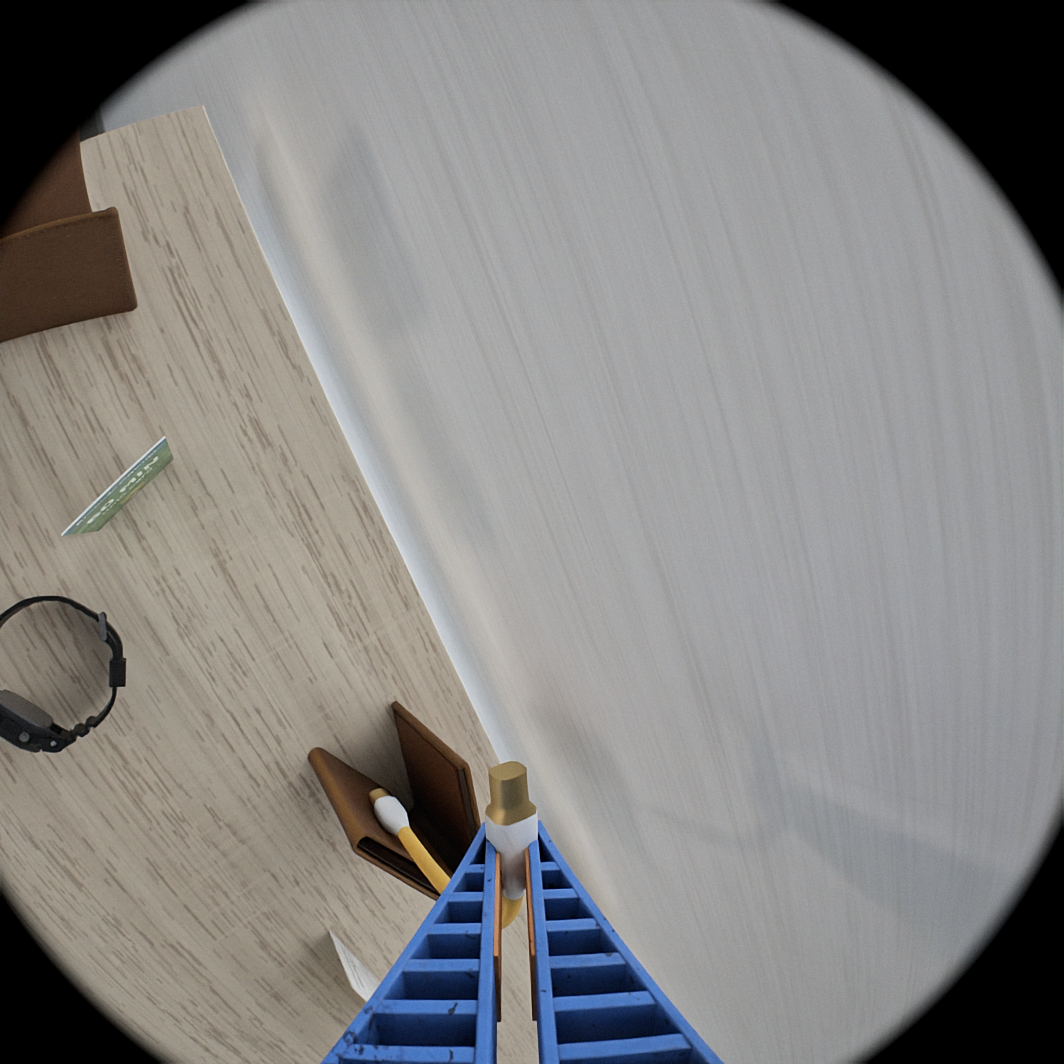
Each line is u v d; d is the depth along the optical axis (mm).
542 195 161
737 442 150
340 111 222
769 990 299
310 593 316
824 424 127
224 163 271
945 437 106
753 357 134
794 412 132
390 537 340
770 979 291
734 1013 366
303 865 321
